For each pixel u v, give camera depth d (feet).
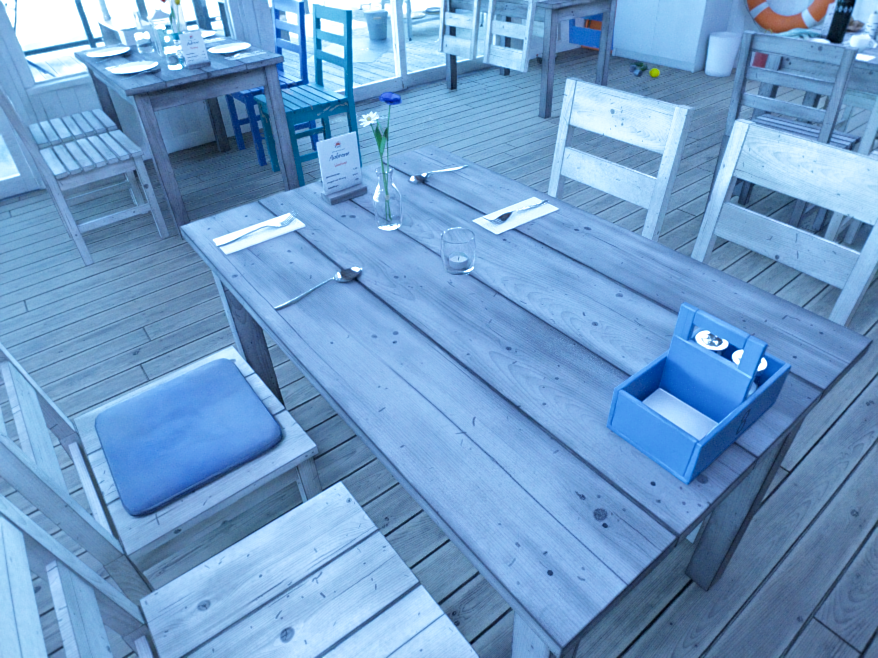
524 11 12.698
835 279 4.242
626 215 9.459
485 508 2.276
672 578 4.533
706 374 2.434
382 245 3.981
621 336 3.094
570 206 4.333
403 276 3.654
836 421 5.824
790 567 4.543
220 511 3.628
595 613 1.924
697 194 9.987
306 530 3.332
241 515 5.178
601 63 13.923
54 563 2.385
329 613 2.937
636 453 2.459
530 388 2.804
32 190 11.462
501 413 2.682
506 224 4.131
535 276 3.596
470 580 4.641
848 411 5.840
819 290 7.565
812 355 2.898
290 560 3.182
